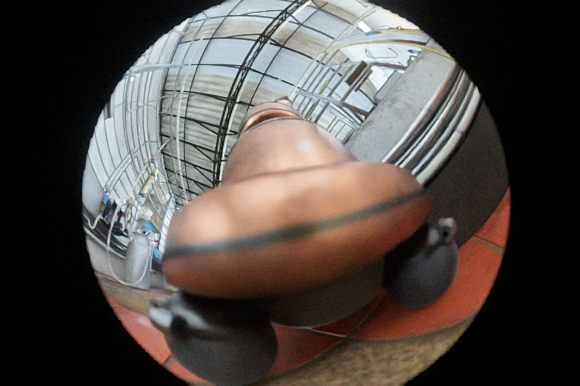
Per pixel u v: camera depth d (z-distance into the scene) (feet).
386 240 0.196
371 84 4.756
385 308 0.517
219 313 0.220
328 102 3.041
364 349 0.205
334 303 0.312
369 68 1.431
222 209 0.225
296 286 0.169
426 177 0.793
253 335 0.213
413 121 0.841
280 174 0.294
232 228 0.200
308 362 0.221
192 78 3.473
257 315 0.312
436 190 0.680
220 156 8.721
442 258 0.219
